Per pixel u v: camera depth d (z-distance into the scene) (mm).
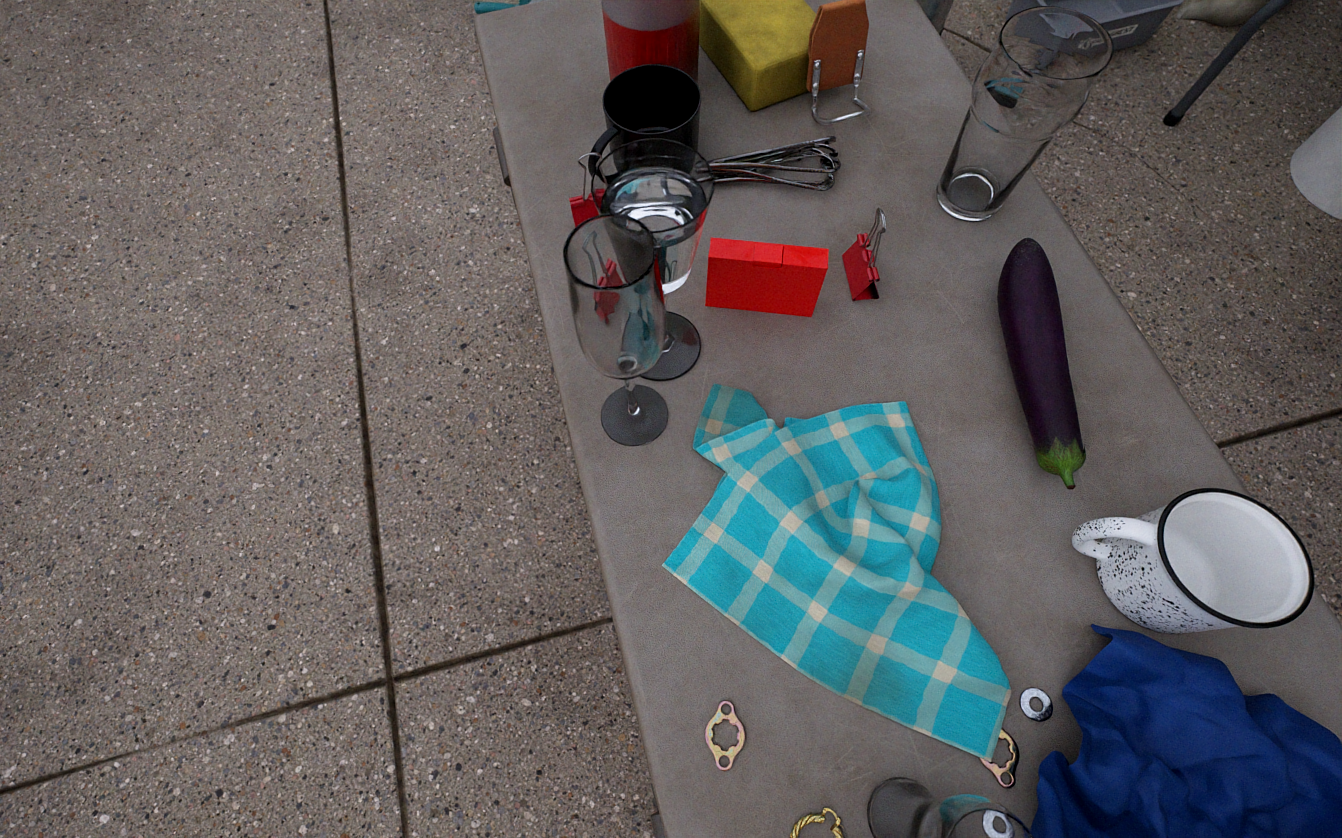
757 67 635
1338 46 1454
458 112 1466
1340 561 1012
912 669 457
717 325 581
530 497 1096
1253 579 438
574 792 918
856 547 478
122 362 1229
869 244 568
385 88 1506
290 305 1269
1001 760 437
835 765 439
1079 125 1395
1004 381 550
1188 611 414
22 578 1068
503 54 733
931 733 443
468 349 1215
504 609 1023
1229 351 1163
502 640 1005
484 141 1427
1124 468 516
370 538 1077
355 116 1472
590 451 536
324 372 1206
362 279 1288
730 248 527
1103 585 473
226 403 1187
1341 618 979
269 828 912
